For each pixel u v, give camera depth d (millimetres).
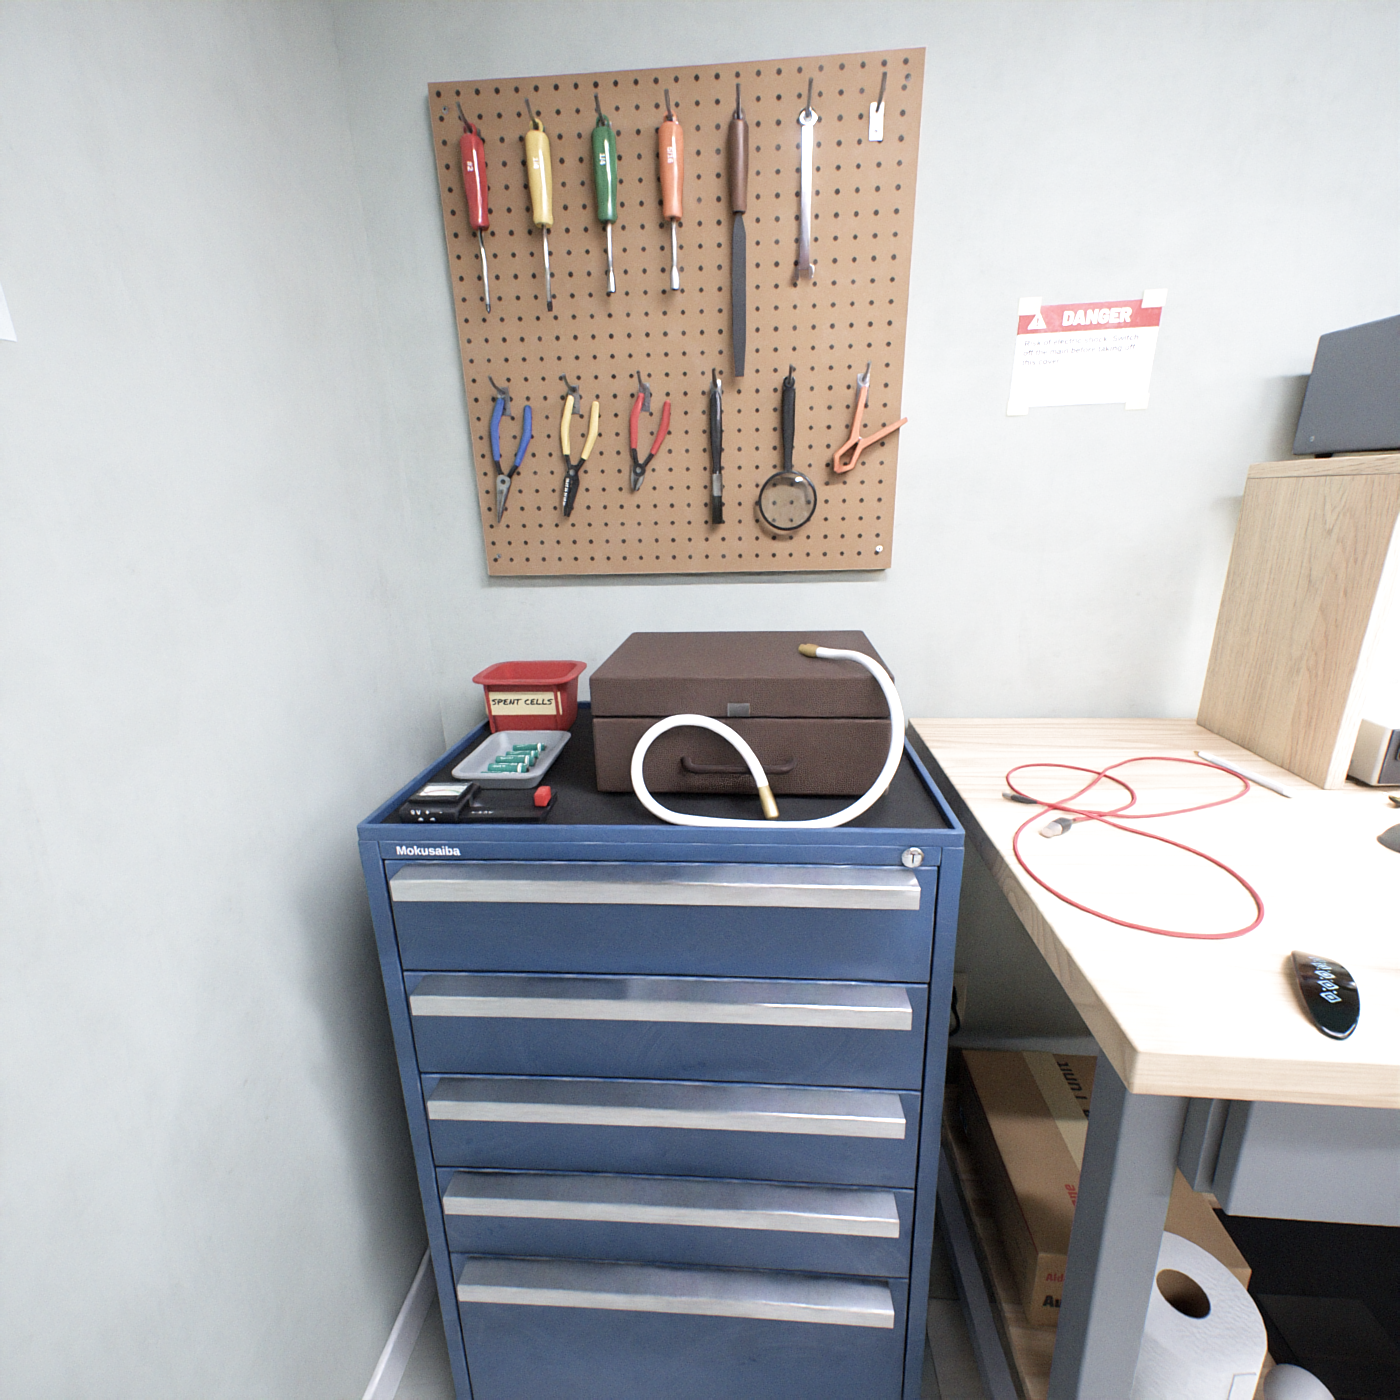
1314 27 842
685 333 959
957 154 899
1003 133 890
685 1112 757
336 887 889
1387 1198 488
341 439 904
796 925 718
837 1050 761
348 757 913
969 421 988
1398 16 834
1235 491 994
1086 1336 604
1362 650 772
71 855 553
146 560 619
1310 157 878
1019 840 718
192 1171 672
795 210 909
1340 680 799
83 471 564
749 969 738
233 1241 725
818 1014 708
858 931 715
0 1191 505
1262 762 904
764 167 897
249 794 739
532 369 986
